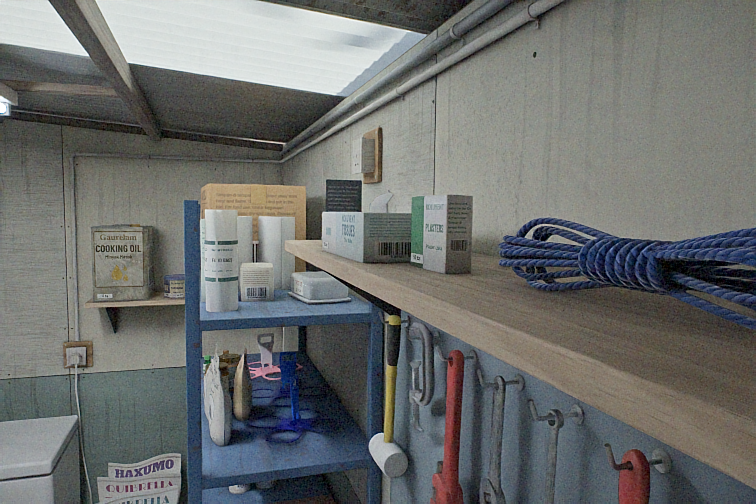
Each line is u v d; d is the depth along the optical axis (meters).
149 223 2.782
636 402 0.221
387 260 0.694
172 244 2.823
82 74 1.787
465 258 0.582
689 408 0.196
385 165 1.313
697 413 0.193
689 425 0.197
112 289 2.504
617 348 0.267
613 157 0.585
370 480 1.353
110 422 2.802
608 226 0.593
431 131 1.047
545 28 0.697
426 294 0.434
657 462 0.501
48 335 2.684
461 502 0.843
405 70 1.127
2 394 2.645
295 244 1.042
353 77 1.524
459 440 0.844
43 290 2.662
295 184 2.585
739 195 0.448
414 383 1.006
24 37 1.410
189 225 1.178
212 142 2.851
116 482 2.553
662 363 0.241
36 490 2.159
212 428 1.413
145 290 2.544
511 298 0.418
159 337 2.840
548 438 0.675
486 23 0.841
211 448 1.391
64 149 2.641
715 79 0.468
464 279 0.532
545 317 0.343
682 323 0.330
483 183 0.856
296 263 1.828
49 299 2.673
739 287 0.331
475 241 0.884
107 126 2.698
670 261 0.363
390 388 1.122
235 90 1.800
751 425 0.175
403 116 1.191
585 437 0.609
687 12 0.494
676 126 0.507
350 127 1.617
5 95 1.644
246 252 1.630
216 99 1.993
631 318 0.344
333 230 0.818
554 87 0.681
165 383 2.867
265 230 1.650
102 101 2.221
